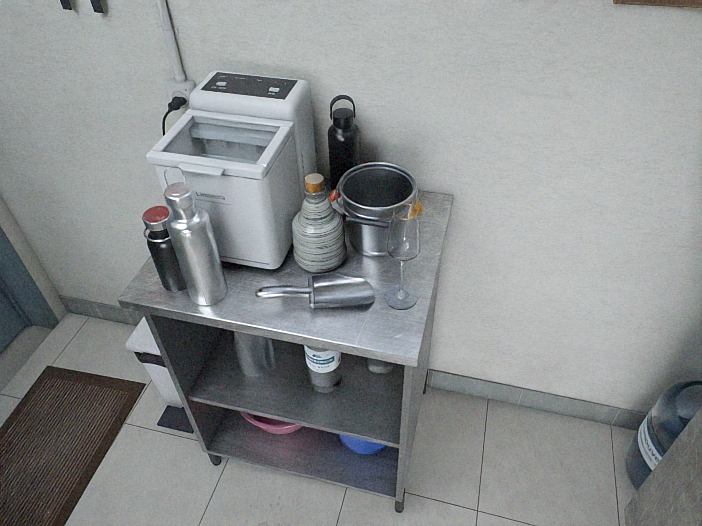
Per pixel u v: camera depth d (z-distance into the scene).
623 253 1.405
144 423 1.934
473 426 1.891
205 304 1.159
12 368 2.117
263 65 1.306
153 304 1.171
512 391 1.897
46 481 1.790
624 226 1.351
